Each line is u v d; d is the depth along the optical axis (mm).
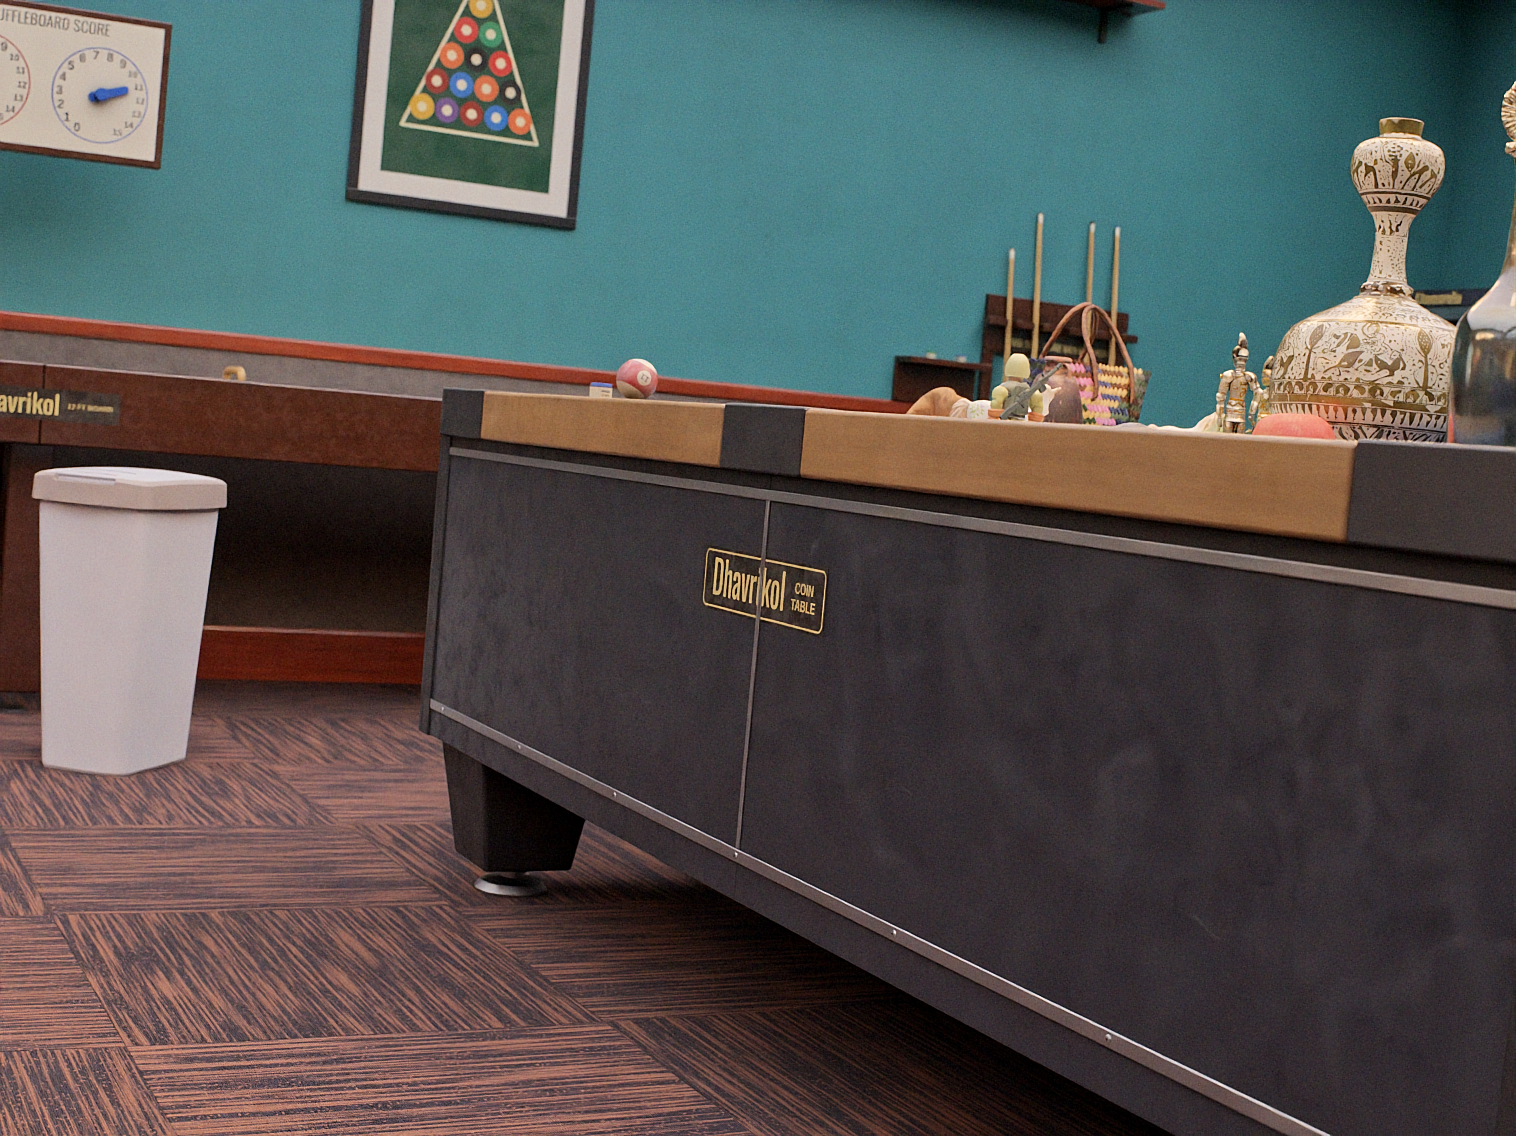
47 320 5084
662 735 2484
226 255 5286
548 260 5707
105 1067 2225
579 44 5678
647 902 3271
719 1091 2349
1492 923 1318
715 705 2359
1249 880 1533
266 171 5313
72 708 3893
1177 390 6799
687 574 2443
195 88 5204
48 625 3891
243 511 5375
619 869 3498
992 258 6401
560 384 5761
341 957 2774
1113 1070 1667
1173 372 6783
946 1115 2331
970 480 1869
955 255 6335
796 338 6101
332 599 5512
